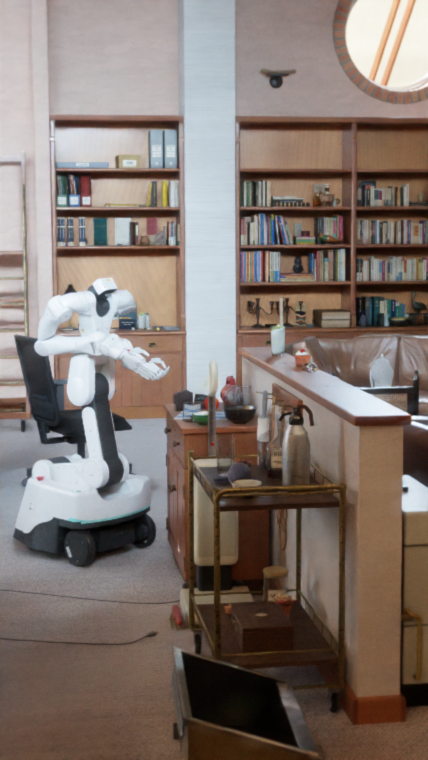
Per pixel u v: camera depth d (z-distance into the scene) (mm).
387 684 4169
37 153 10469
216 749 3480
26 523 6322
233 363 10934
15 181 10911
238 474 4340
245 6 11026
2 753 3938
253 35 11066
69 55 10851
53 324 6049
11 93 10817
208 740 3475
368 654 4146
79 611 5398
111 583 5823
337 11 11133
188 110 10613
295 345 9648
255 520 5583
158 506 7434
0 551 6410
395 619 4146
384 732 4090
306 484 4307
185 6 10506
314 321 11309
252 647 4272
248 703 4099
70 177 10651
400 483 4091
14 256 10987
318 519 4678
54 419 7675
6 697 4409
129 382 10819
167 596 5613
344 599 4177
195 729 3467
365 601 4122
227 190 10744
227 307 10866
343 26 11154
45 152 10478
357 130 11299
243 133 11149
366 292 11492
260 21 11061
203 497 5305
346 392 4598
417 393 7466
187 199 10702
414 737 4049
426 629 4252
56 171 10645
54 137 10531
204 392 10926
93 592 5679
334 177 11319
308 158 11263
